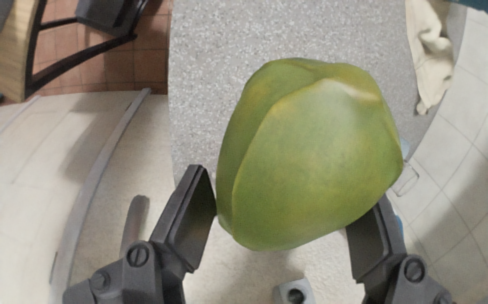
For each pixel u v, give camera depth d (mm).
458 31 188
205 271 356
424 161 379
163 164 589
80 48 760
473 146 224
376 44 215
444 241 271
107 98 897
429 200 349
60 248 268
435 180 338
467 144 243
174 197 67
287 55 215
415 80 263
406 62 237
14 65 142
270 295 331
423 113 293
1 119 520
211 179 321
